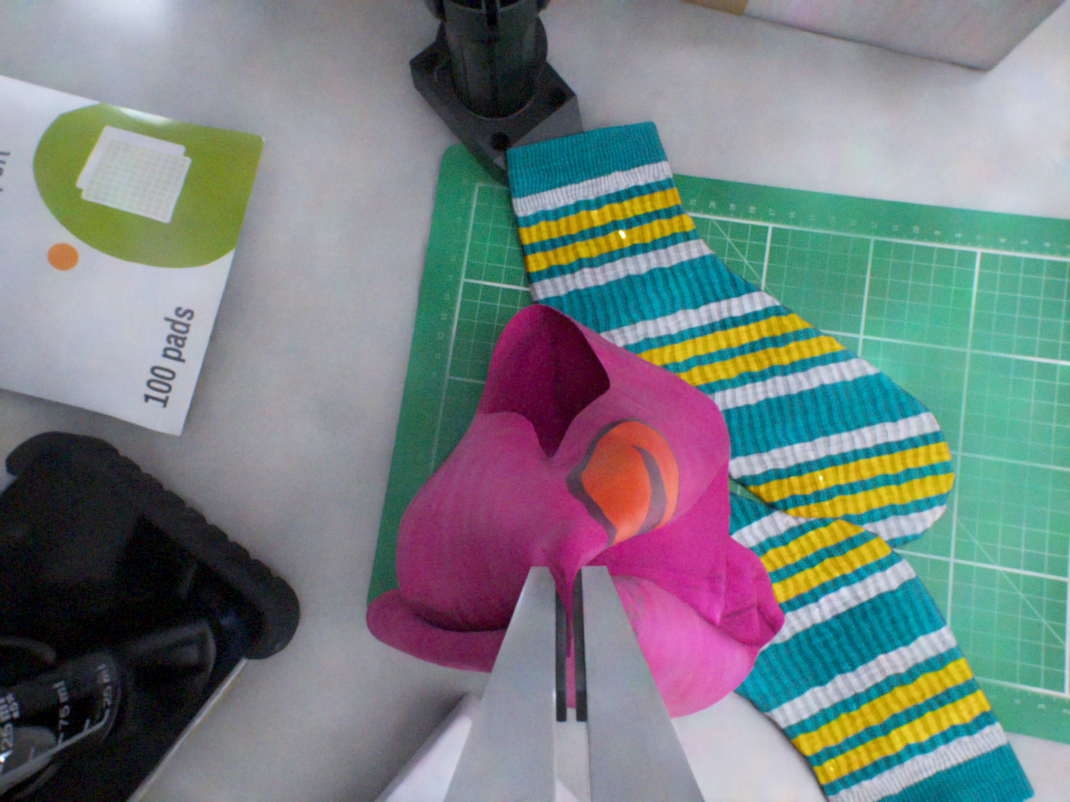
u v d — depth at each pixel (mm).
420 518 278
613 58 430
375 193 421
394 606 322
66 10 433
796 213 416
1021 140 424
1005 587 393
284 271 416
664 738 133
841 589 388
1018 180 421
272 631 357
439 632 261
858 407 399
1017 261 412
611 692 141
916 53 426
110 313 384
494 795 125
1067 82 427
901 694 382
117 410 390
